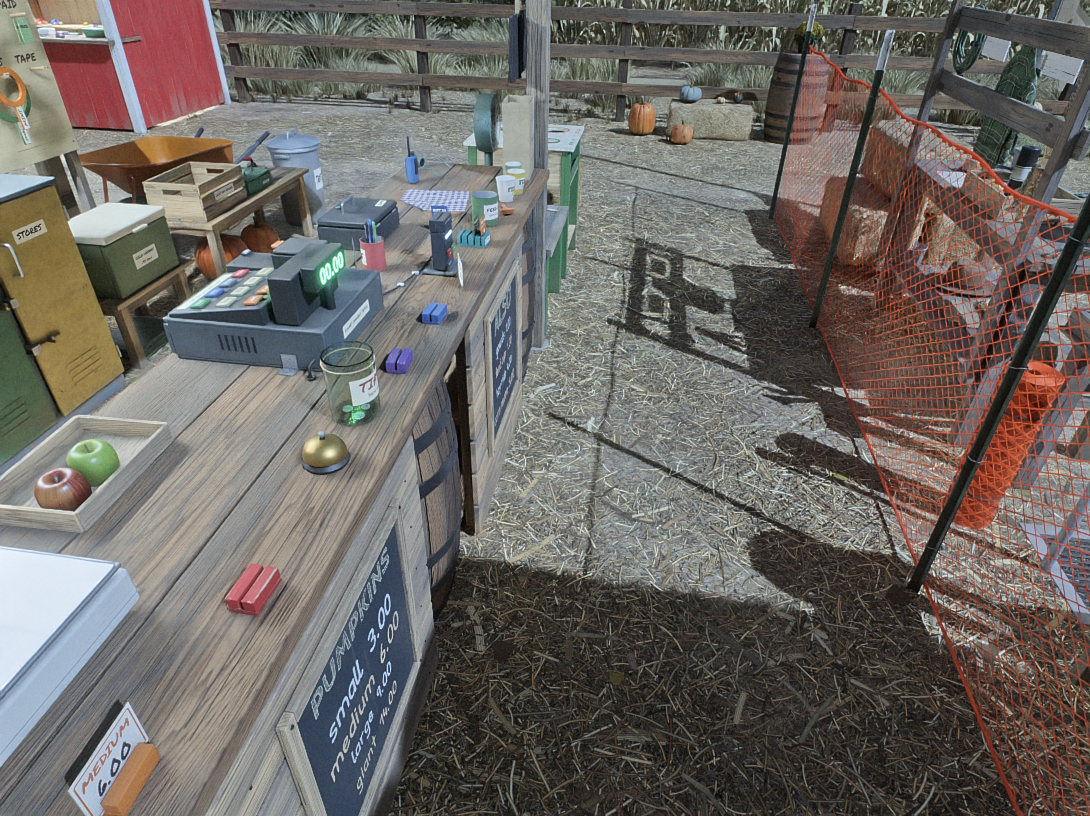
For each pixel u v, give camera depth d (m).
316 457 1.220
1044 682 1.952
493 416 2.291
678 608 2.149
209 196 3.694
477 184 2.786
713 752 1.762
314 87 9.655
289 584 1.021
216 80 8.563
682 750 1.765
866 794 1.681
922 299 3.418
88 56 7.031
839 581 2.254
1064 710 1.879
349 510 1.157
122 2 6.957
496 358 2.289
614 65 10.475
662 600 2.174
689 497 2.590
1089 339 2.306
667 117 7.935
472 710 1.848
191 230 3.760
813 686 1.927
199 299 1.538
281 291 1.447
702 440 2.896
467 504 2.379
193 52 8.090
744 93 7.948
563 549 2.352
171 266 3.401
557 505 2.539
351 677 1.237
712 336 3.689
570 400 3.136
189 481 1.212
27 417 2.648
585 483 2.647
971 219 2.867
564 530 2.430
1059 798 1.681
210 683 0.881
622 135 7.737
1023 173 2.933
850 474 2.723
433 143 7.253
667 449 2.839
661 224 5.207
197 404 1.416
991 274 3.708
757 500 2.583
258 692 0.878
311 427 1.355
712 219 5.328
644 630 2.077
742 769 1.727
